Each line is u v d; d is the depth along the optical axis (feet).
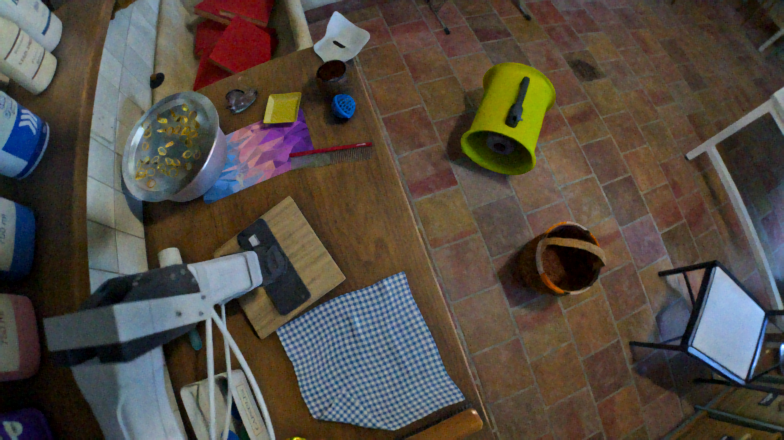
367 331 2.054
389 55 6.184
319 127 2.437
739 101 6.194
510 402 4.575
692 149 5.747
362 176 2.332
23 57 0.893
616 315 4.895
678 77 6.271
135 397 0.614
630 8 6.858
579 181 5.507
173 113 2.053
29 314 0.761
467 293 5.016
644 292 4.990
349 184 2.317
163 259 1.999
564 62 6.217
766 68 6.645
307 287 2.072
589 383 4.620
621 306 4.932
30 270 0.836
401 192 2.302
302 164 2.346
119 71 2.221
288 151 2.383
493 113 4.464
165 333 0.742
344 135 2.418
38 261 0.846
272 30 3.553
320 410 1.921
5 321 0.656
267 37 3.434
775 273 5.019
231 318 2.068
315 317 2.079
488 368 4.717
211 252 2.185
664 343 4.127
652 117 5.919
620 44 6.450
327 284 2.079
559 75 6.115
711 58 6.546
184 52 3.399
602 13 6.723
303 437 1.872
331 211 2.266
